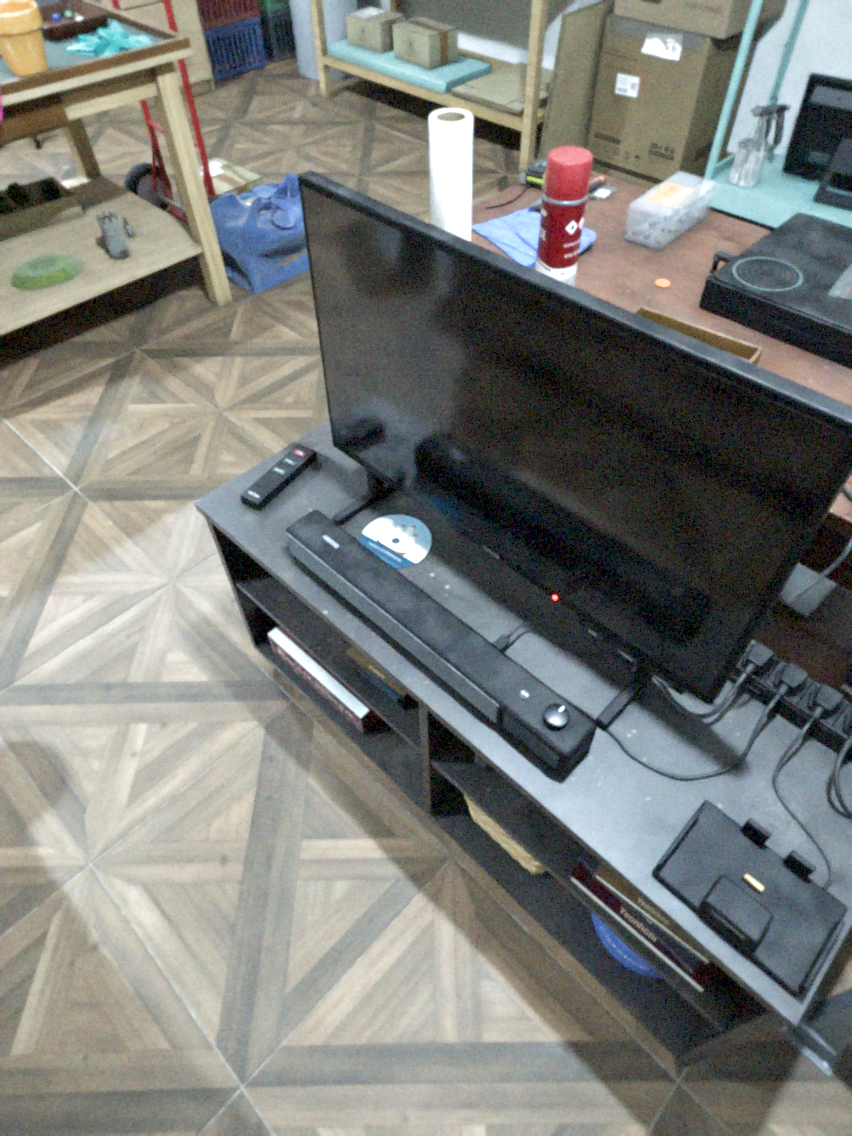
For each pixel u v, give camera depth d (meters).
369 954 1.240
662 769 0.921
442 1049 1.153
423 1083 1.126
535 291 0.736
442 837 1.365
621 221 1.373
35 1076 1.142
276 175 3.303
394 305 0.907
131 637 1.670
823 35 2.769
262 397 2.248
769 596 0.739
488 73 3.530
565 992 1.201
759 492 0.678
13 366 2.366
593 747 0.941
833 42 2.759
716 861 0.836
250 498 1.221
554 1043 1.157
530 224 1.362
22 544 1.862
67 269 2.277
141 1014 1.191
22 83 1.798
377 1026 1.174
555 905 1.232
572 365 0.754
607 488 0.817
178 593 1.752
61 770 1.463
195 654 1.638
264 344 2.436
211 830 1.380
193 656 1.634
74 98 1.953
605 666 1.020
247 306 2.591
